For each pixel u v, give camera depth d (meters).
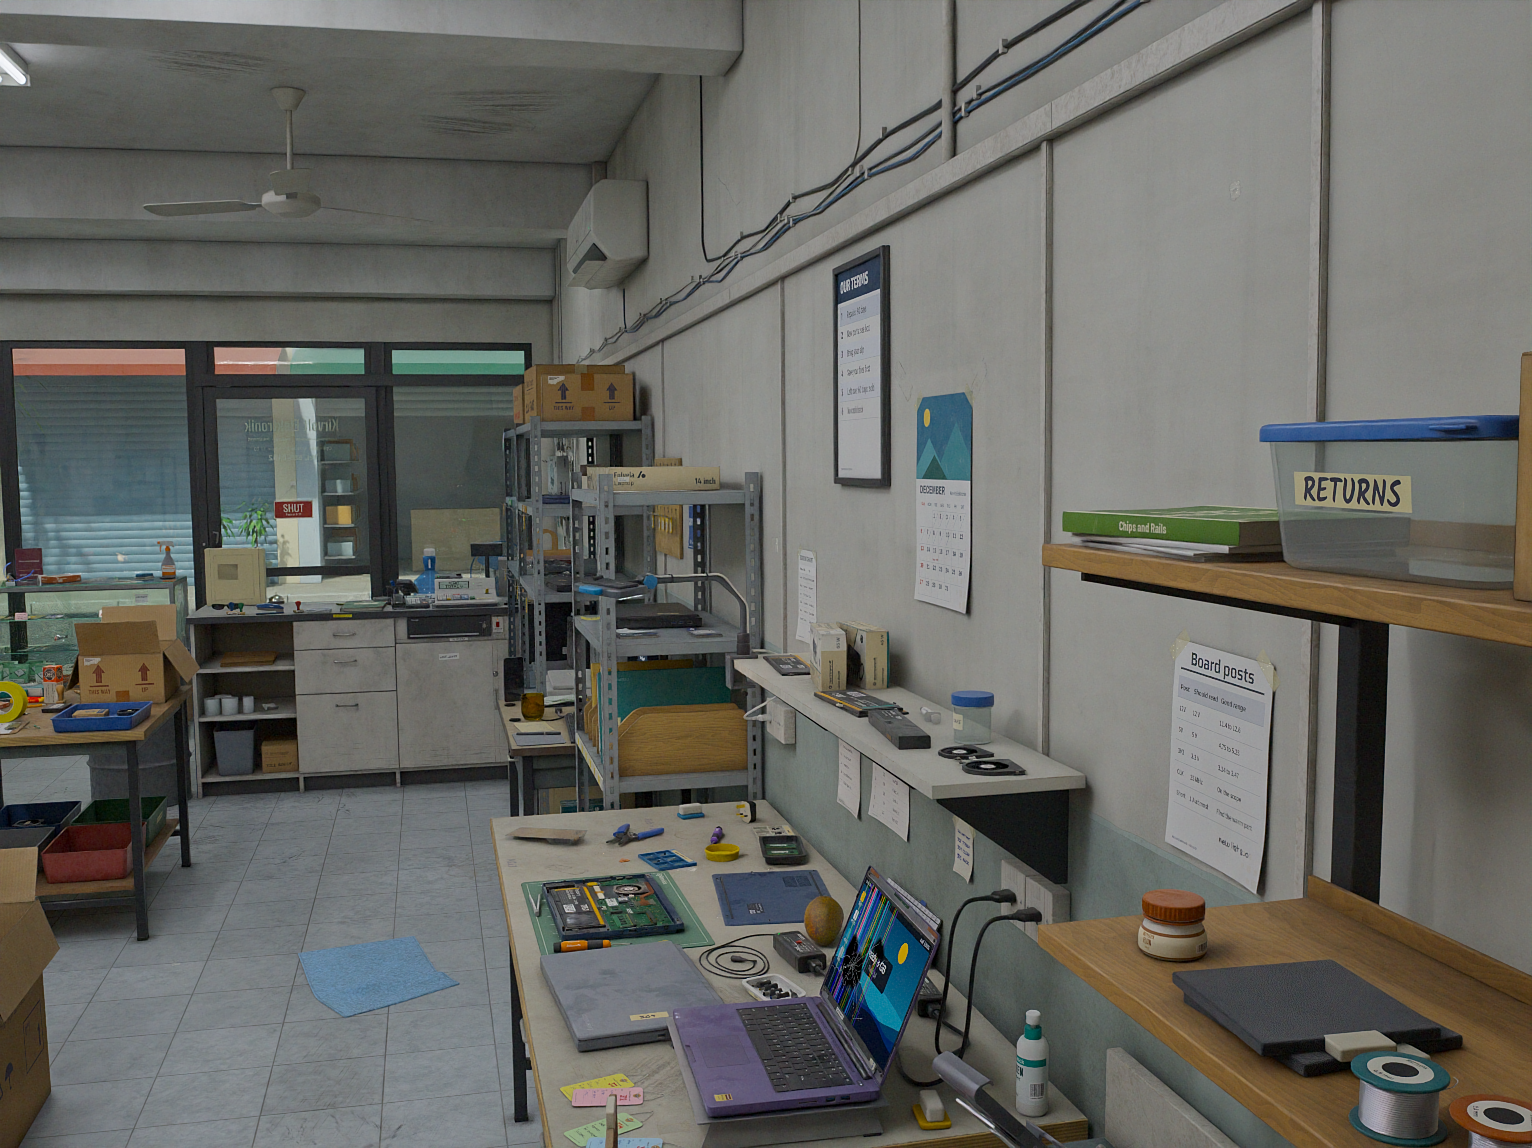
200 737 6.746
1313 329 1.304
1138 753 1.678
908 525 2.464
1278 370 1.377
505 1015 4.063
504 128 5.631
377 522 8.897
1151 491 1.630
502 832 3.251
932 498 2.337
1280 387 1.375
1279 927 1.137
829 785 3.009
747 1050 1.892
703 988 2.210
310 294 8.627
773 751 3.499
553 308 9.045
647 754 3.562
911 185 2.331
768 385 3.437
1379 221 1.221
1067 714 1.865
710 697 3.772
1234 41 1.414
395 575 9.046
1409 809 1.207
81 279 8.184
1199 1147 1.501
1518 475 0.652
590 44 3.517
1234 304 1.449
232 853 5.776
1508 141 1.069
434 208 6.191
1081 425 1.800
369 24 3.368
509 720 4.647
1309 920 1.152
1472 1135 0.733
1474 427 0.685
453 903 5.108
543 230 6.359
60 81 4.808
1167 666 1.606
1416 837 1.199
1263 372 1.402
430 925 4.864
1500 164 1.078
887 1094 1.886
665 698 3.743
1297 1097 0.832
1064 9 1.787
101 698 5.104
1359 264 1.250
